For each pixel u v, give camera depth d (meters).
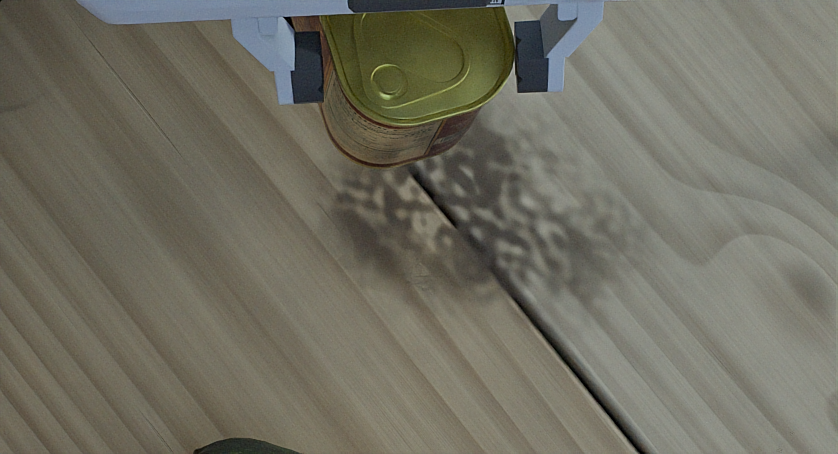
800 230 0.705
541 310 0.698
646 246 0.704
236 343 0.696
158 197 0.707
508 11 0.723
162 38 0.721
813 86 0.717
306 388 0.692
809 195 0.708
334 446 0.688
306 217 0.706
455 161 0.710
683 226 0.705
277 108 0.715
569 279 0.701
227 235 0.704
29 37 0.721
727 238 0.704
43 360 0.694
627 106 0.715
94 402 0.691
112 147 0.712
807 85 0.717
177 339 0.696
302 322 0.697
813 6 0.724
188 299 0.699
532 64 0.590
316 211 0.706
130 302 0.699
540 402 0.691
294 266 0.702
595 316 0.698
